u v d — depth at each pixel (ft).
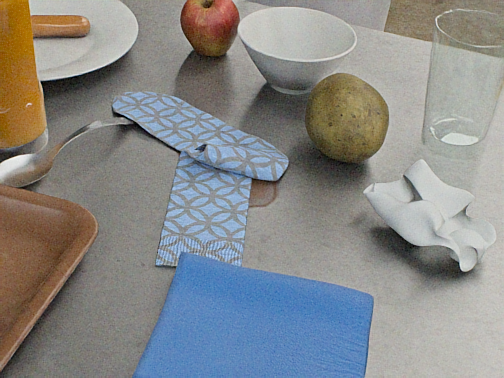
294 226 2.944
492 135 3.414
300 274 2.777
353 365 2.481
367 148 3.087
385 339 2.598
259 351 2.486
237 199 3.011
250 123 3.367
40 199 2.838
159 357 2.432
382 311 2.681
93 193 3.001
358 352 2.517
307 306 2.604
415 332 2.626
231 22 3.603
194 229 2.887
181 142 3.230
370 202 2.954
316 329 2.559
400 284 2.773
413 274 2.810
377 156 3.264
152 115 3.339
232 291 2.626
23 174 3.041
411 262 2.851
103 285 2.685
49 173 3.065
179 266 2.652
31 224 2.829
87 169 3.095
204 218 2.931
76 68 3.470
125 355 2.489
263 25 3.618
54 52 3.614
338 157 3.132
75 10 3.856
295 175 3.148
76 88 3.465
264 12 3.619
